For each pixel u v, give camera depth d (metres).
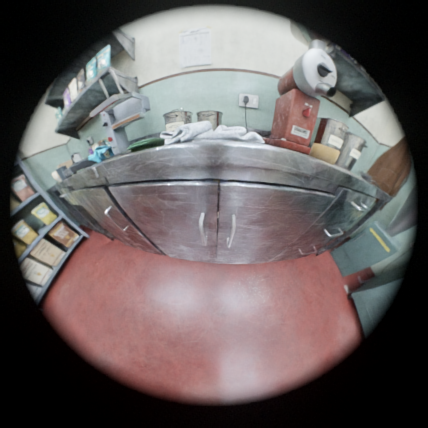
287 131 0.297
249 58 0.198
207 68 0.267
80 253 0.544
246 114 0.462
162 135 0.245
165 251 0.523
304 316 0.298
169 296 0.494
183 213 0.248
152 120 0.493
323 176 0.134
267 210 0.218
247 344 0.246
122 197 0.225
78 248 0.579
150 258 0.713
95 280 0.415
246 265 0.696
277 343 0.212
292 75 0.136
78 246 0.598
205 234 0.316
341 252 0.492
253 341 0.256
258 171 0.172
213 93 0.384
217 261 0.555
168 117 0.348
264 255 0.450
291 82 0.165
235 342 0.266
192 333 0.313
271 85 0.298
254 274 0.631
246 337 0.284
